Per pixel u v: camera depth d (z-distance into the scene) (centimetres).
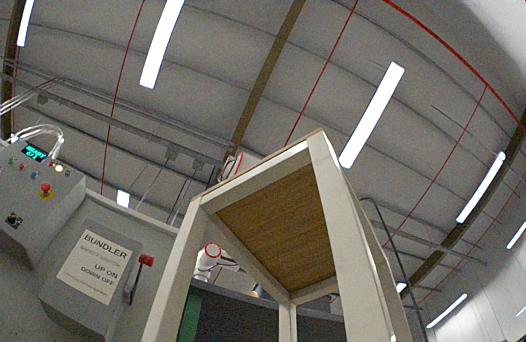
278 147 776.5
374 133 743.4
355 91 690.7
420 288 1053.9
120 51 651.3
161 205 888.3
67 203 78.9
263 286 74.2
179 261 46.7
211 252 124.4
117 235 74.7
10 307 44.7
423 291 1098.6
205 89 705.0
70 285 53.6
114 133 770.1
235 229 68.9
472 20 422.3
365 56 643.9
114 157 809.5
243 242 70.9
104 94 640.4
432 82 657.5
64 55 644.8
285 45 644.4
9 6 519.5
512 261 739.3
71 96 710.7
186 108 730.8
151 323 35.9
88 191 96.4
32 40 605.7
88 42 631.9
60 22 590.3
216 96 713.5
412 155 768.7
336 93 696.8
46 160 83.6
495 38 403.9
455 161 769.4
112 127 760.7
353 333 20.2
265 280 72.9
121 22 610.9
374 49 632.6
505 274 750.1
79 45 633.9
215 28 627.6
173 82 696.5
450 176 796.8
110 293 58.5
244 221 67.6
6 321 40.3
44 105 722.1
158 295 41.2
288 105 718.9
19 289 51.4
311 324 107.6
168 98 717.8
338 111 719.7
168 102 723.3
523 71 411.6
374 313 20.7
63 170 84.9
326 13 598.2
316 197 63.6
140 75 686.2
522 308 533.1
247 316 105.2
